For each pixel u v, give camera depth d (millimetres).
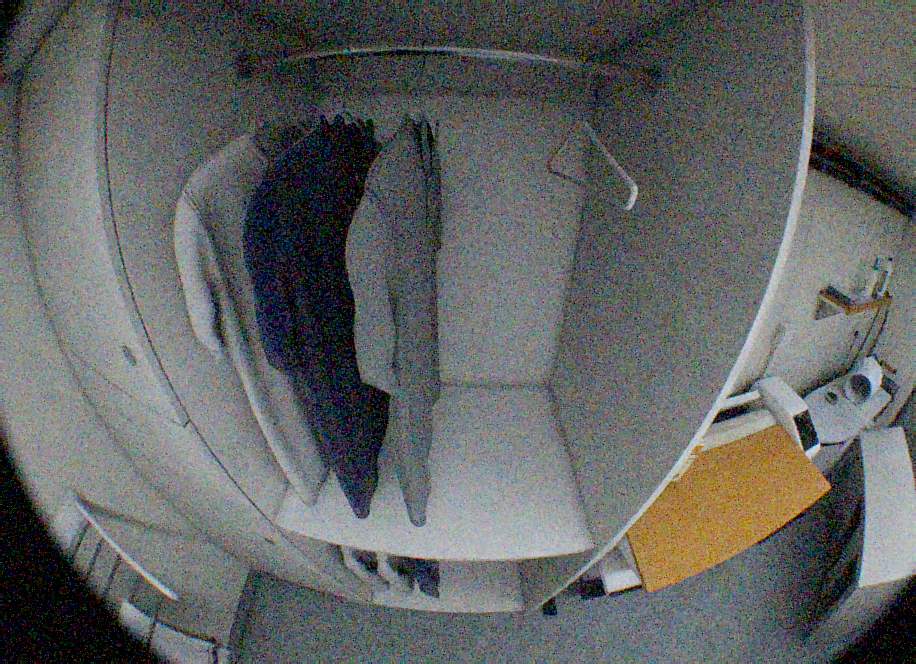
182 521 429
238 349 309
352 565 536
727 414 1008
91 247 163
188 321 305
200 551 427
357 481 437
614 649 546
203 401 309
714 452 784
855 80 293
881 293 934
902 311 942
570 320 822
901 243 1003
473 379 939
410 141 348
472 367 923
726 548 441
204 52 272
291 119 438
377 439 601
